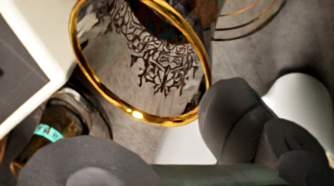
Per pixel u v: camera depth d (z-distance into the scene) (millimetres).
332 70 214
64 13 224
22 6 198
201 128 91
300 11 197
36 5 206
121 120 369
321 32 199
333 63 210
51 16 215
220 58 251
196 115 138
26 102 225
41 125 334
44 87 222
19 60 209
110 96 157
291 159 52
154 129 354
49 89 224
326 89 221
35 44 206
